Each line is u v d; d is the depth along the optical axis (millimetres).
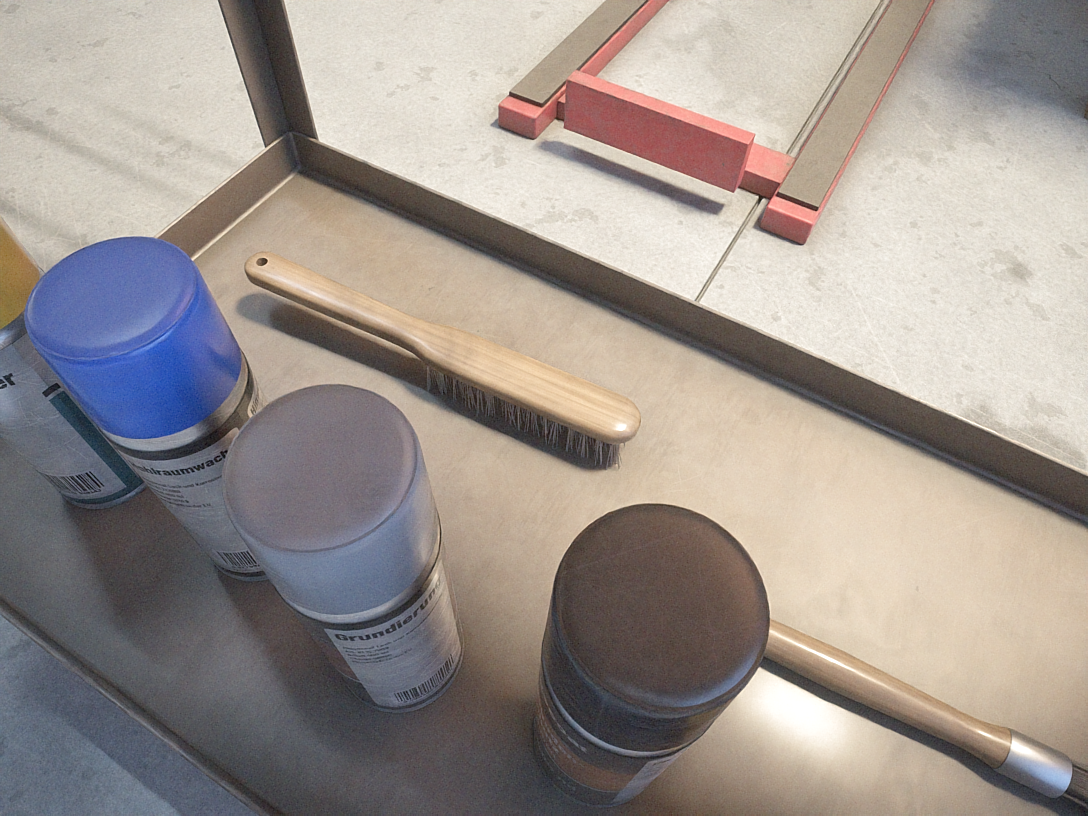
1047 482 446
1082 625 412
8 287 316
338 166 587
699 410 488
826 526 443
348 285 542
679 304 501
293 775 361
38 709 497
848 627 409
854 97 853
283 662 391
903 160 848
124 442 297
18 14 983
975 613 415
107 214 768
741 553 217
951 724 364
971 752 365
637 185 811
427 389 490
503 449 468
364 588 241
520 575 422
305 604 250
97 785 472
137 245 281
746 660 200
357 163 572
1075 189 828
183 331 266
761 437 477
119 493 433
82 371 256
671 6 1025
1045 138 880
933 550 436
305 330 517
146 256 278
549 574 422
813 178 770
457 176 812
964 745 364
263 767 363
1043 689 392
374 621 264
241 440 235
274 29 515
